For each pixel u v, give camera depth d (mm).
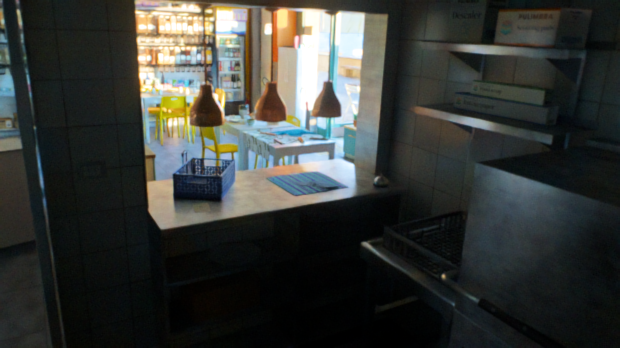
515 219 1393
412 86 2701
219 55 9522
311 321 2845
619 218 1138
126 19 1992
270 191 2548
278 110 2458
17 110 1583
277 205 2349
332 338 2804
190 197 2398
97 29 1948
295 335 2614
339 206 2863
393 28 2701
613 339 1184
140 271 2334
